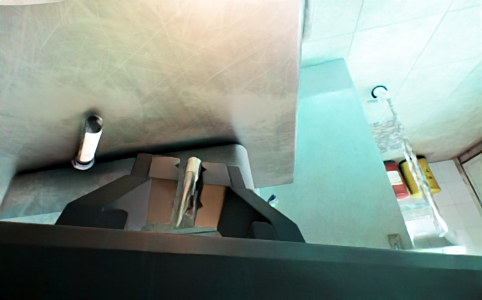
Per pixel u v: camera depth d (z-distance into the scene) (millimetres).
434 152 2914
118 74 168
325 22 1213
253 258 50
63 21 132
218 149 264
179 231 566
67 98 184
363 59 1459
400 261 60
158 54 157
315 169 1214
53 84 170
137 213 81
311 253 55
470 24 1307
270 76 184
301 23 148
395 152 2793
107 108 199
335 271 52
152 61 161
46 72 161
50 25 133
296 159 1255
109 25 136
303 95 1383
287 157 320
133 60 159
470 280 59
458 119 2237
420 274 57
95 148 232
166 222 90
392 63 1513
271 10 137
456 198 3015
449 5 1194
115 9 129
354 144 1217
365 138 1216
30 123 206
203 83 184
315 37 1286
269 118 234
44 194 264
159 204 86
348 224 1090
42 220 325
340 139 1243
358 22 1231
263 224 72
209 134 250
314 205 1152
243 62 169
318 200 1156
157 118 217
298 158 1254
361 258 58
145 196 82
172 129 235
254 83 189
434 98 1898
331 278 50
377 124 1625
